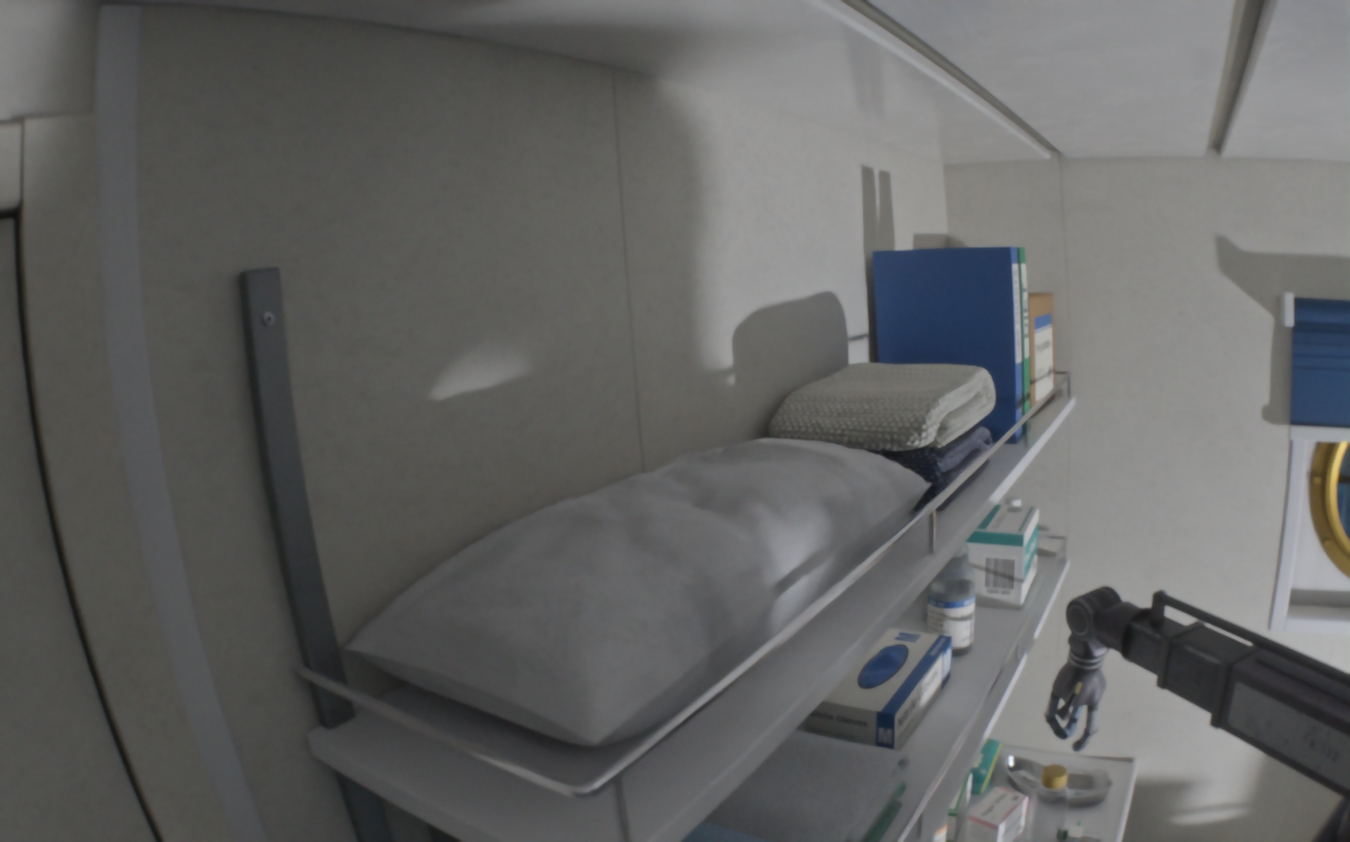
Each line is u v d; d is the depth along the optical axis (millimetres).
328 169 472
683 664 439
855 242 1173
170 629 392
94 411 345
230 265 422
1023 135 1186
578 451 696
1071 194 1421
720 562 497
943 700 1086
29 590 320
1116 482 1486
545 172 641
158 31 354
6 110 285
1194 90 750
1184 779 1485
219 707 416
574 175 671
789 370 1011
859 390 930
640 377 763
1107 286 1422
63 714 331
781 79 791
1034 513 1419
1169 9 492
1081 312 1461
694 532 515
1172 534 1437
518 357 631
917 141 1235
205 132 394
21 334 326
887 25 654
